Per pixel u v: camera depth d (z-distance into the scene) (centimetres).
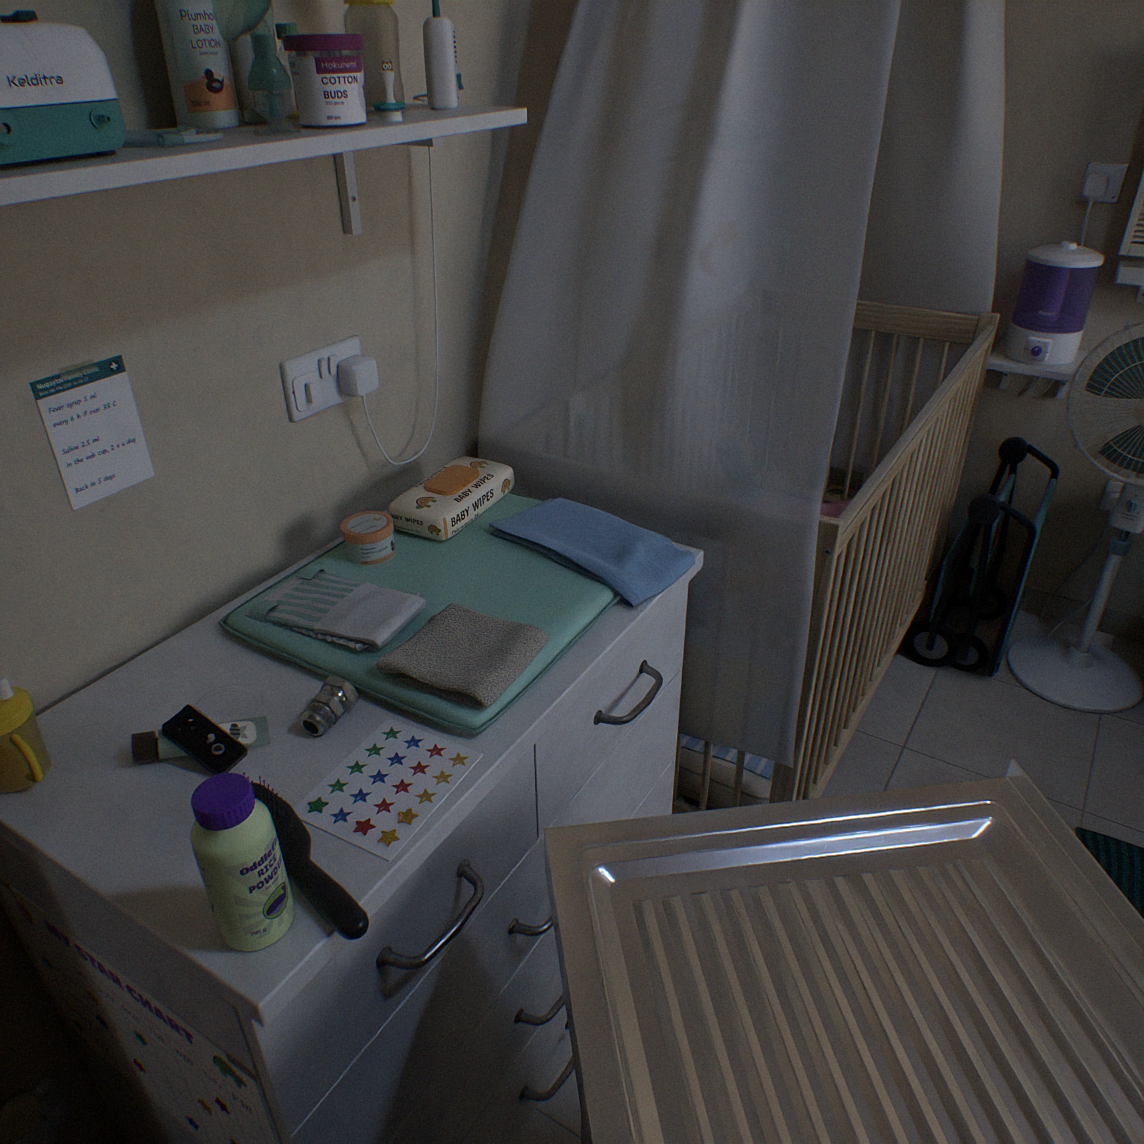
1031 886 83.8
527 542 127.5
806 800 92.8
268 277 113.3
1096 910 81.0
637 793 141.4
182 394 107.4
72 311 93.5
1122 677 238.7
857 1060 70.2
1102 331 228.0
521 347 148.6
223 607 119.6
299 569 125.3
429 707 99.0
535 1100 132.8
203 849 68.9
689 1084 68.7
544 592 117.7
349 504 137.5
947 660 244.1
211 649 111.5
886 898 82.9
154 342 102.4
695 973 76.7
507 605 115.2
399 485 146.4
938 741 222.9
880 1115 66.6
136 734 93.4
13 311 88.6
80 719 100.5
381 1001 90.8
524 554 126.2
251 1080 80.4
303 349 121.4
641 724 134.3
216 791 69.5
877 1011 73.5
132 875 81.9
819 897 83.2
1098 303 225.8
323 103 92.8
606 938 79.2
